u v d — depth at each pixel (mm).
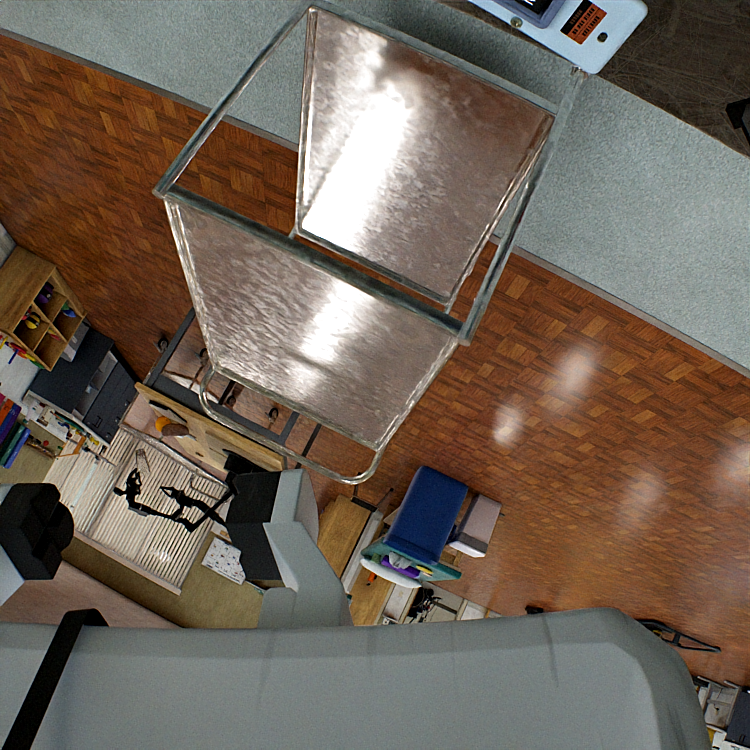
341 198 1777
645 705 74
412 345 1145
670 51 330
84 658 91
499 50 1385
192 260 1240
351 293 1068
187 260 1236
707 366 2106
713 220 1531
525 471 3981
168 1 1663
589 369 2510
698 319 1911
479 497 4921
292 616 104
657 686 75
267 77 1809
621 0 276
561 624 88
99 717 82
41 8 1899
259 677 86
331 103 1437
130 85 2121
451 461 4498
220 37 1725
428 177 1533
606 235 1785
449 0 368
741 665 7036
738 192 1412
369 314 1109
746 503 2923
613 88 1334
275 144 2102
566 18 299
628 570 5101
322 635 92
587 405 2796
